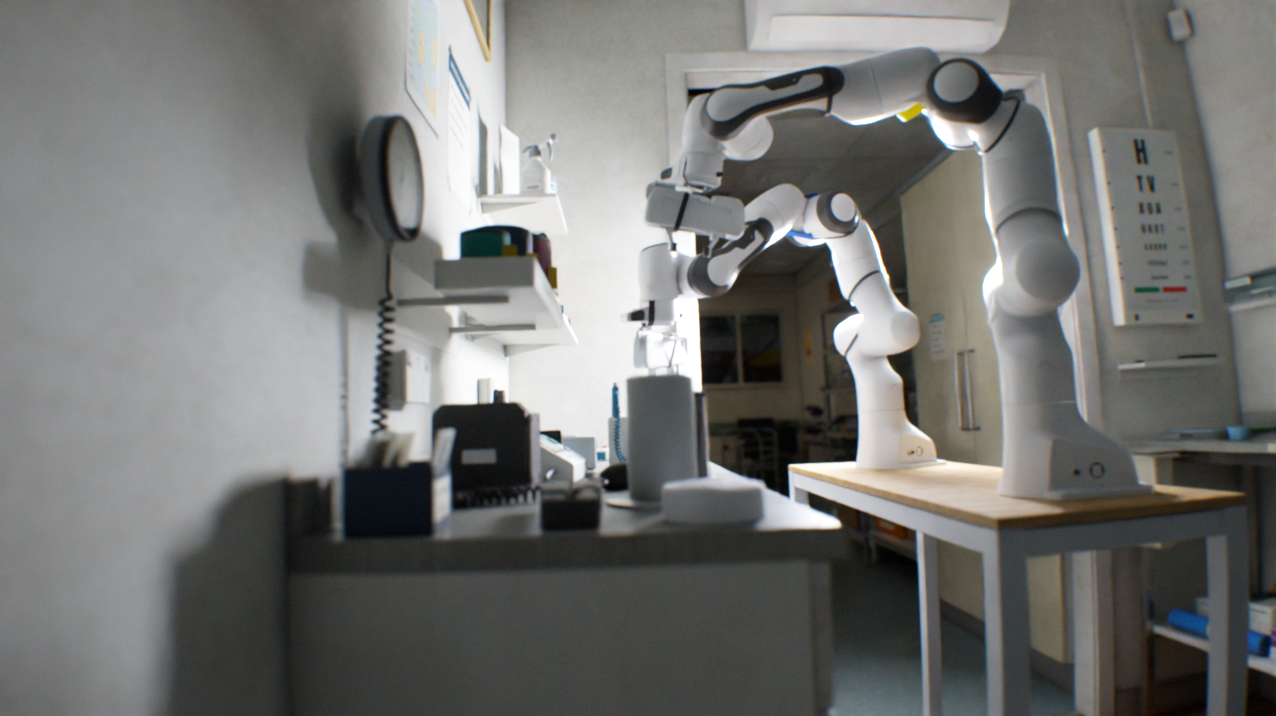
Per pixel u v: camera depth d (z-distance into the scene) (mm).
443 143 1357
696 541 663
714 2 2230
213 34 547
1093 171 2182
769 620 655
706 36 2215
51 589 358
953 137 1161
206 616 516
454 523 762
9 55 333
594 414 2067
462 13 1553
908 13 2048
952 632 2991
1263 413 1980
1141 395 2096
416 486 681
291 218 698
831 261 6496
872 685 2457
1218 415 2091
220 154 563
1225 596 841
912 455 1663
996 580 842
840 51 2216
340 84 832
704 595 657
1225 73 2072
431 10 1271
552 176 1951
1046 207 1021
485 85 1834
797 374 7812
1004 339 1085
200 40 528
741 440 7716
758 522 701
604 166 2158
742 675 649
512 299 1073
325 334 777
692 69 2188
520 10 2218
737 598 657
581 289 2111
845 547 664
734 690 647
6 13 327
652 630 653
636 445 876
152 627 448
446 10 1396
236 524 572
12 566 331
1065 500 947
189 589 497
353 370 859
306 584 653
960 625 3058
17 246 346
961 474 1420
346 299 843
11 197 341
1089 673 2011
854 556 4768
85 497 394
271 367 649
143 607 441
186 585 493
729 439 7715
